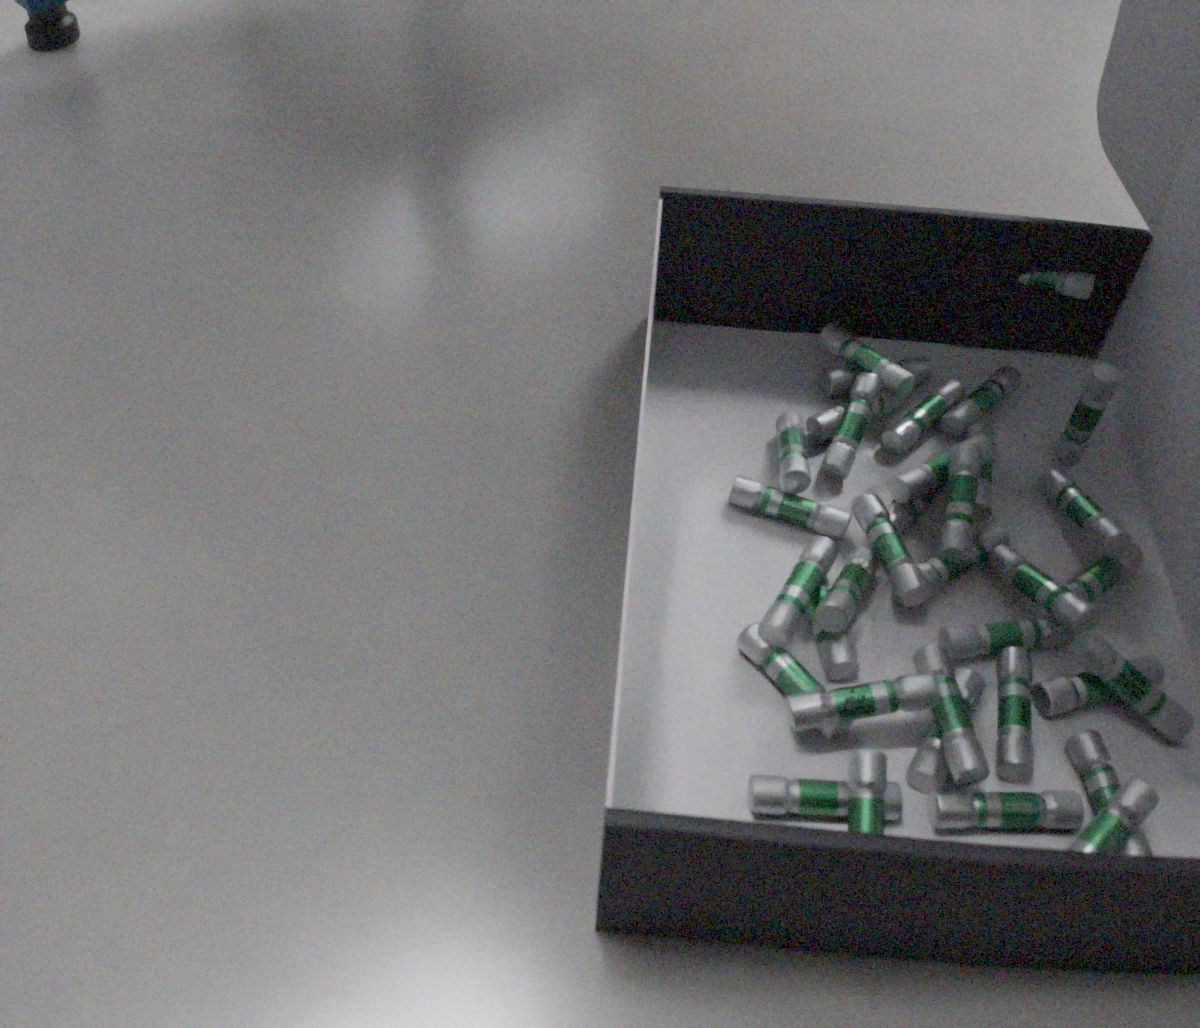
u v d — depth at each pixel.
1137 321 0.527
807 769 0.409
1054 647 0.449
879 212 0.520
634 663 0.437
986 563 0.469
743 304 0.566
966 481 0.465
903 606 0.461
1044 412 0.543
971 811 0.386
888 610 0.459
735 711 0.424
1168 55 0.473
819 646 0.436
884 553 0.453
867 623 0.454
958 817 0.386
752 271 0.551
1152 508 0.496
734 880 0.328
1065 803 0.388
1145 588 0.472
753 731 0.419
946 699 0.403
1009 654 0.431
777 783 0.390
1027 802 0.389
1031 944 0.347
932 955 0.359
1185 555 0.461
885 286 0.551
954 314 0.560
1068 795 0.391
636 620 0.451
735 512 0.492
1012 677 0.425
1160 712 0.414
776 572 0.470
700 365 0.557
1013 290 0.546
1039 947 0.348
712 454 0.516
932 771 0.396
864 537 0.485
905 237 0.529
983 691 0.425
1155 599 0.468
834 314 0.566
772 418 0.533
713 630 0.449
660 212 0.515
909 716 0.426
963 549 0.450
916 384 0.553
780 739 0.417
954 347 0.573
